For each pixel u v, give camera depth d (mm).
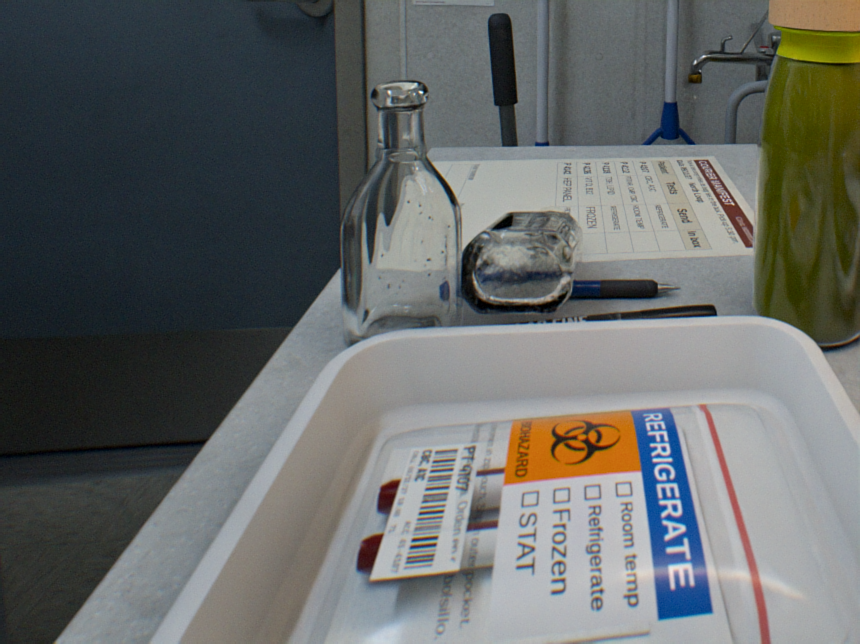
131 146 1324
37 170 1307
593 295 379
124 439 1389
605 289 378
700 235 470
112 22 1293
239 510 192
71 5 1280
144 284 1359
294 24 1337
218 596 171
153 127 1325
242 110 1343
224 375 1400
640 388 290
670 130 1286
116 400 1378
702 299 383
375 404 271
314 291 1405
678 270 417
